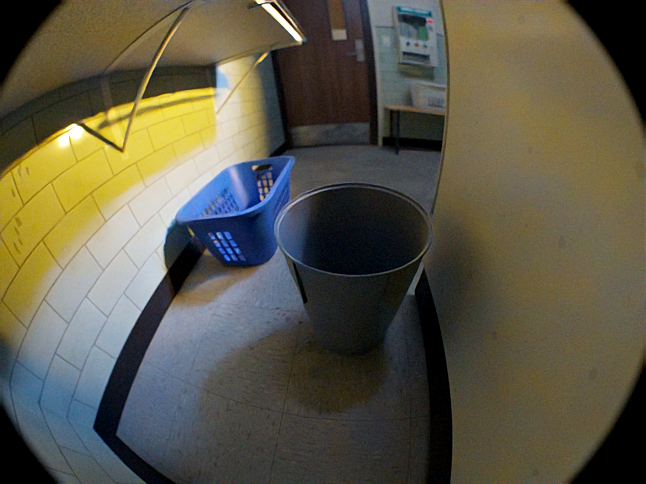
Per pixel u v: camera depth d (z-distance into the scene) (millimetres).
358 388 407
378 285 248
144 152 502
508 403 105
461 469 110
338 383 424
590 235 50
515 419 82
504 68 98
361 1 912
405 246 399
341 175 1368
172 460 226
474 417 153
